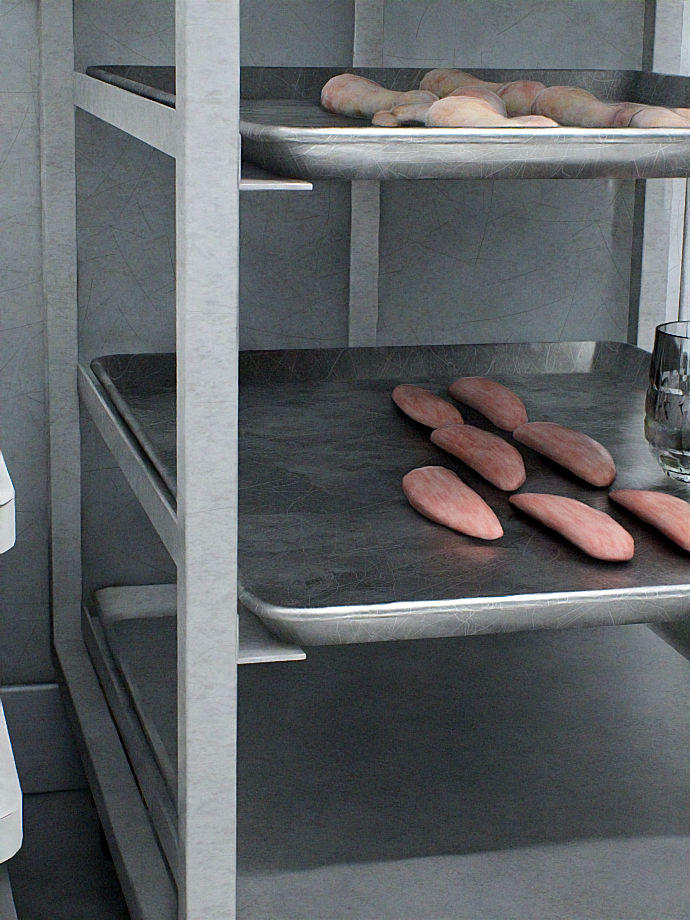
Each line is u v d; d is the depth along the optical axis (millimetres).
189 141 846
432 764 1281
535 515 1132
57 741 1622
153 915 1097
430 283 1621
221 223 859
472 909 1080
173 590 1580
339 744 1312
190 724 912
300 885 1104
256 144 892
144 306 1565
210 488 887
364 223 1552
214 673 909
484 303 1638
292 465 1276
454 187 1607
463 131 869
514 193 1621
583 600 940
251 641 936
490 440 1270
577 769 1277
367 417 1423
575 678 1447
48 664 1616
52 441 1511
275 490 1212
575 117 1169
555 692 1417
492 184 1614
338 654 1489
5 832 897
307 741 1316
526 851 1154
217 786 923
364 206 1549
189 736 913
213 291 865
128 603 1571
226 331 871
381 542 1102
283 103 1434
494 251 1629
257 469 1264
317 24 1546
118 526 1603
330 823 1187
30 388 1557
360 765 1277
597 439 1367
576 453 1254
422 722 1354
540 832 1180
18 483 1573
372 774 1263
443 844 1161
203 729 914
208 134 848
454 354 1586
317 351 1558
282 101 1459
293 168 872
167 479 1143
